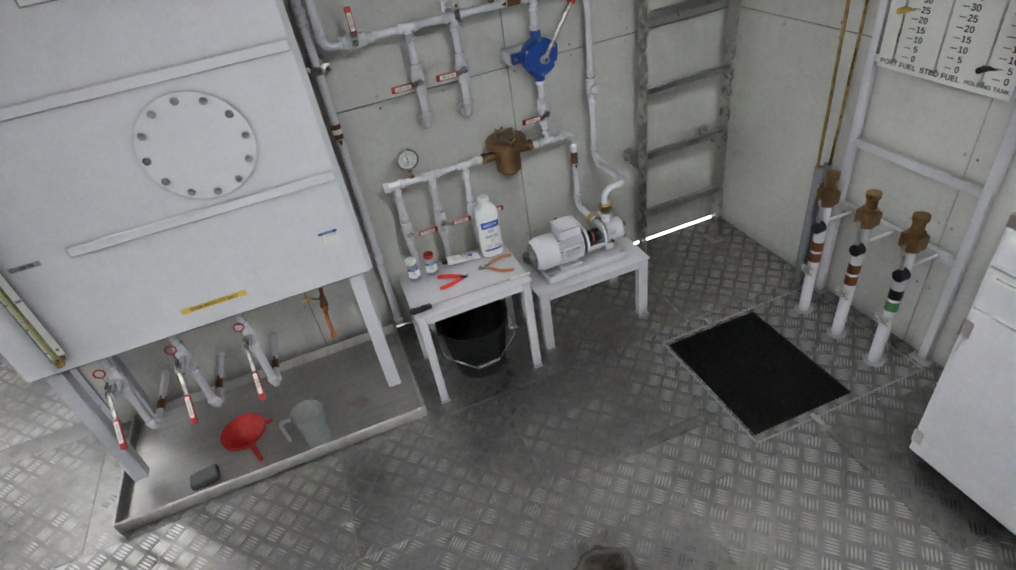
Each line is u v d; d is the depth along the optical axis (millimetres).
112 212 1642
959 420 1631
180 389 2562
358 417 2352
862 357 2225
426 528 1935
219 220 1758
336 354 2679
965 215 1871
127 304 1796
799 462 1922
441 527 1930
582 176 2706
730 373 2258
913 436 1798
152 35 1458
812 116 2315
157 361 2453
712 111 2768
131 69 1480
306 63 2041
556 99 2454
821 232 2191
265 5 1508
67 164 1542
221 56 1523
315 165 1771
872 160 2125
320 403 2446
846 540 1704
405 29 1970
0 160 1485
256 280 1902
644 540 1794
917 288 2124
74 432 2551
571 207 2778
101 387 2427
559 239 2321
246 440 2205
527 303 2235
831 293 2526
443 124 2340
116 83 1474
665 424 2119
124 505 2169
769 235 2786
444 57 2203
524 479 2026
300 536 1982
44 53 1402
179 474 2258
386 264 2590
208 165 1653
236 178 1693
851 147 2153
